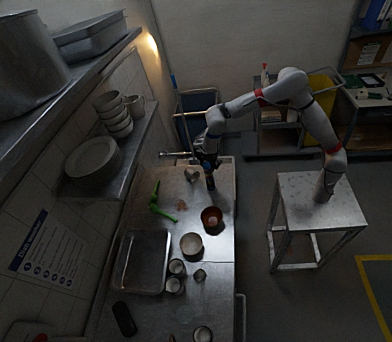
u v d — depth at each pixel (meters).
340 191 1.039
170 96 2.166
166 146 1.969
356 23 1.544
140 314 0.817
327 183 0.895
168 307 0.821
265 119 2.049
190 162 2.227
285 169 2.278
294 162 2.318
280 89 0.654
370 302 1.309
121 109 0.758
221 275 0.875
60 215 0.718
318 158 2.287
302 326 1.310
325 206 1.003
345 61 1.795
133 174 1.315
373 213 1.728
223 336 0.714
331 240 1.667
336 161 0.788
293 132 2.416
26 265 0.561
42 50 0.389
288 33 1.726
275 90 0.660
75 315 0.729
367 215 1.730
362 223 0.900
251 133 2.537
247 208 2.055
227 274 0.873
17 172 0.564
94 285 0.864
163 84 1.954
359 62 1.778
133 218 1.161
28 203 0.589
